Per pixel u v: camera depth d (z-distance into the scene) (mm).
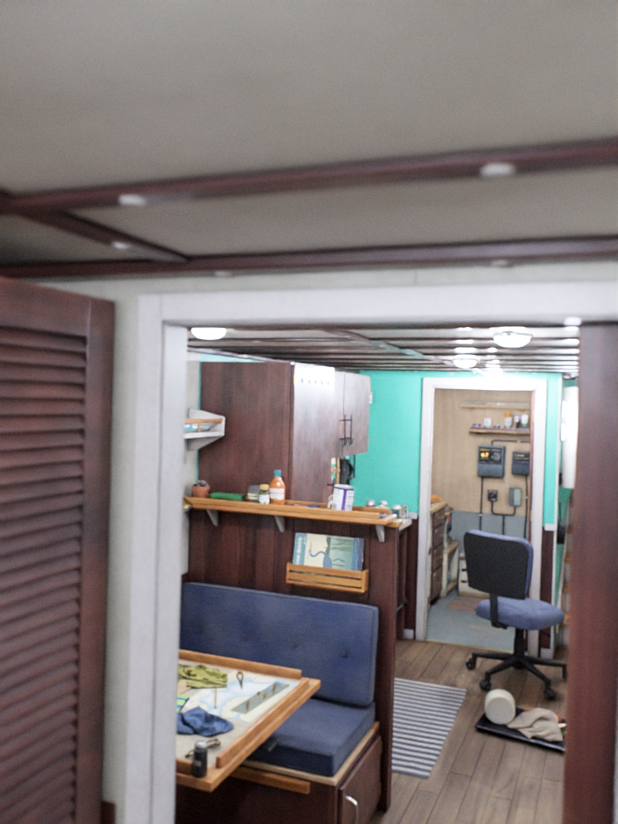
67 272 1346
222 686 2683
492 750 3886
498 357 3704
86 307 1285
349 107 596
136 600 1348
